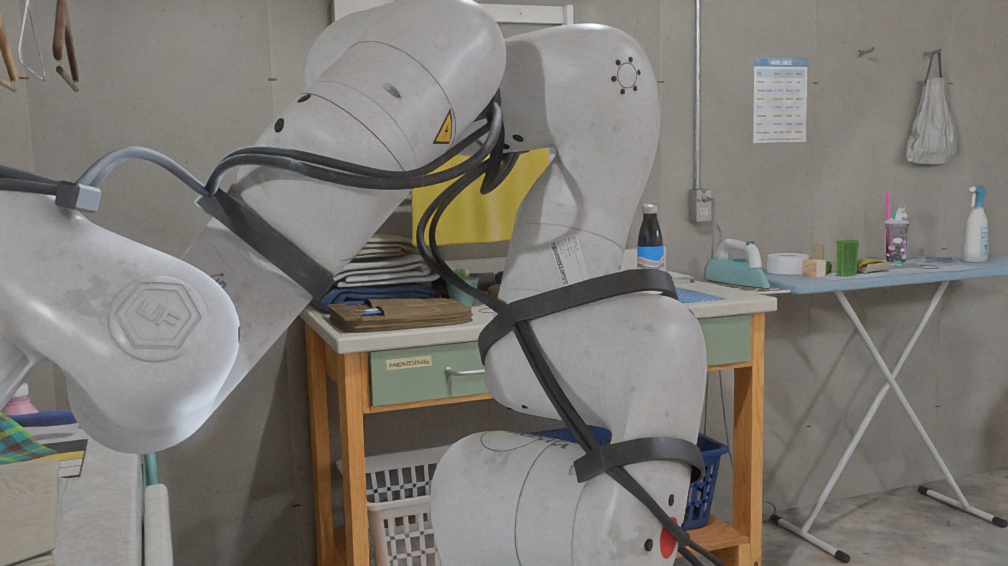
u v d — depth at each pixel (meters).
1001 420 3.718
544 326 0.626
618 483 0.564
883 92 3.312
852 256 2.893
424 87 0.534
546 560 0.585
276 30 2.540
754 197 3.167
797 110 3.187
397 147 0.517
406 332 2.154
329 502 2.654
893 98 3.331
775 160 3.180
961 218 3.515
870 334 3.422
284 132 0.508
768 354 3.266
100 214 2.435
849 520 3.264
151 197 2.475
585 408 0.615
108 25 2.390
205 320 0.418
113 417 0.433
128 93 2.425
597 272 0.653
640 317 0.597
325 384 2.610
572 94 0.628
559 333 0.618
